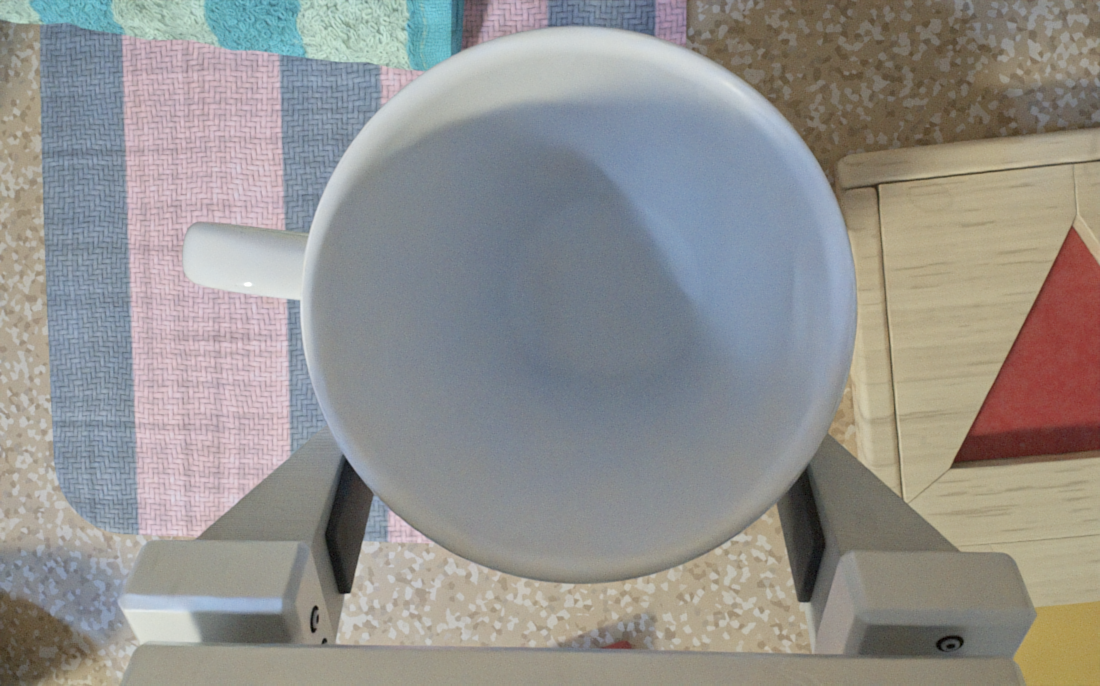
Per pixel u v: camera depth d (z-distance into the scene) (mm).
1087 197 215
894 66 230
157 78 252
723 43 234
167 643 120
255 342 254
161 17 241
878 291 223
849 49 231
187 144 253
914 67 229
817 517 145
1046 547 222
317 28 236
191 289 256
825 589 141
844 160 222
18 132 260
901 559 128
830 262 136
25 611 271
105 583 267
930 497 225
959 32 227
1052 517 222
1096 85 224
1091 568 221
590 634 250
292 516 142
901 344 223
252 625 127
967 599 123
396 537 254
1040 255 218
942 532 225
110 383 261
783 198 152
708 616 246
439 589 255
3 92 260
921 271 221
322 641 140
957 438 223
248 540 137
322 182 249
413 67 240
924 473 225
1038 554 223
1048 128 226
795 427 142
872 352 224
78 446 263
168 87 252
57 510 267
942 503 225
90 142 256
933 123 230
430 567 255
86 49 254
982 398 222
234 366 256
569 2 237
